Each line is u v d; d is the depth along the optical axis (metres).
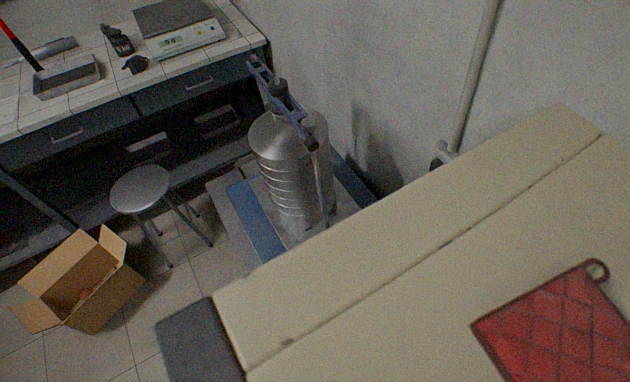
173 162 1.934
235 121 2.074
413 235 0.323
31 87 1.333
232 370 0.251
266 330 0.270
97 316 1.508
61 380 1.407
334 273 0.300
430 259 0.308
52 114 1.220
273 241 1.018
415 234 0.323
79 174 1.883
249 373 0.250
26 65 1.442
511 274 0.298
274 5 1.290
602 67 0.407
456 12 0.568
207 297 0.286
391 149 1.025
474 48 0.550
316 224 1.019
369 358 0.257
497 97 0.583
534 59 0.486
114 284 1.529
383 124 0.994
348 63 0.999
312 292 0.289
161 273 1.731
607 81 0.410
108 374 1.430
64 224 1.582
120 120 1.415
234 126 2.108
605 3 0.369
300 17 1.135
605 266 0.286
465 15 0.555
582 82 0.439
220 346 0.261
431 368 0.253
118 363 1.460
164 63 1.413
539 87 0.501
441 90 0.703
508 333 0.242
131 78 1.351
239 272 1.741
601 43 0.395
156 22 1.454
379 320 0.275
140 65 1.355
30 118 1.209
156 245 1.604
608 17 0.374
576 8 0.400
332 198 1.028
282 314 0.278
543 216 0.335
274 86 0.715
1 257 1.553
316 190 0.914
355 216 0.336
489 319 0.250
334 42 1.010
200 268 1.752
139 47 1.503
